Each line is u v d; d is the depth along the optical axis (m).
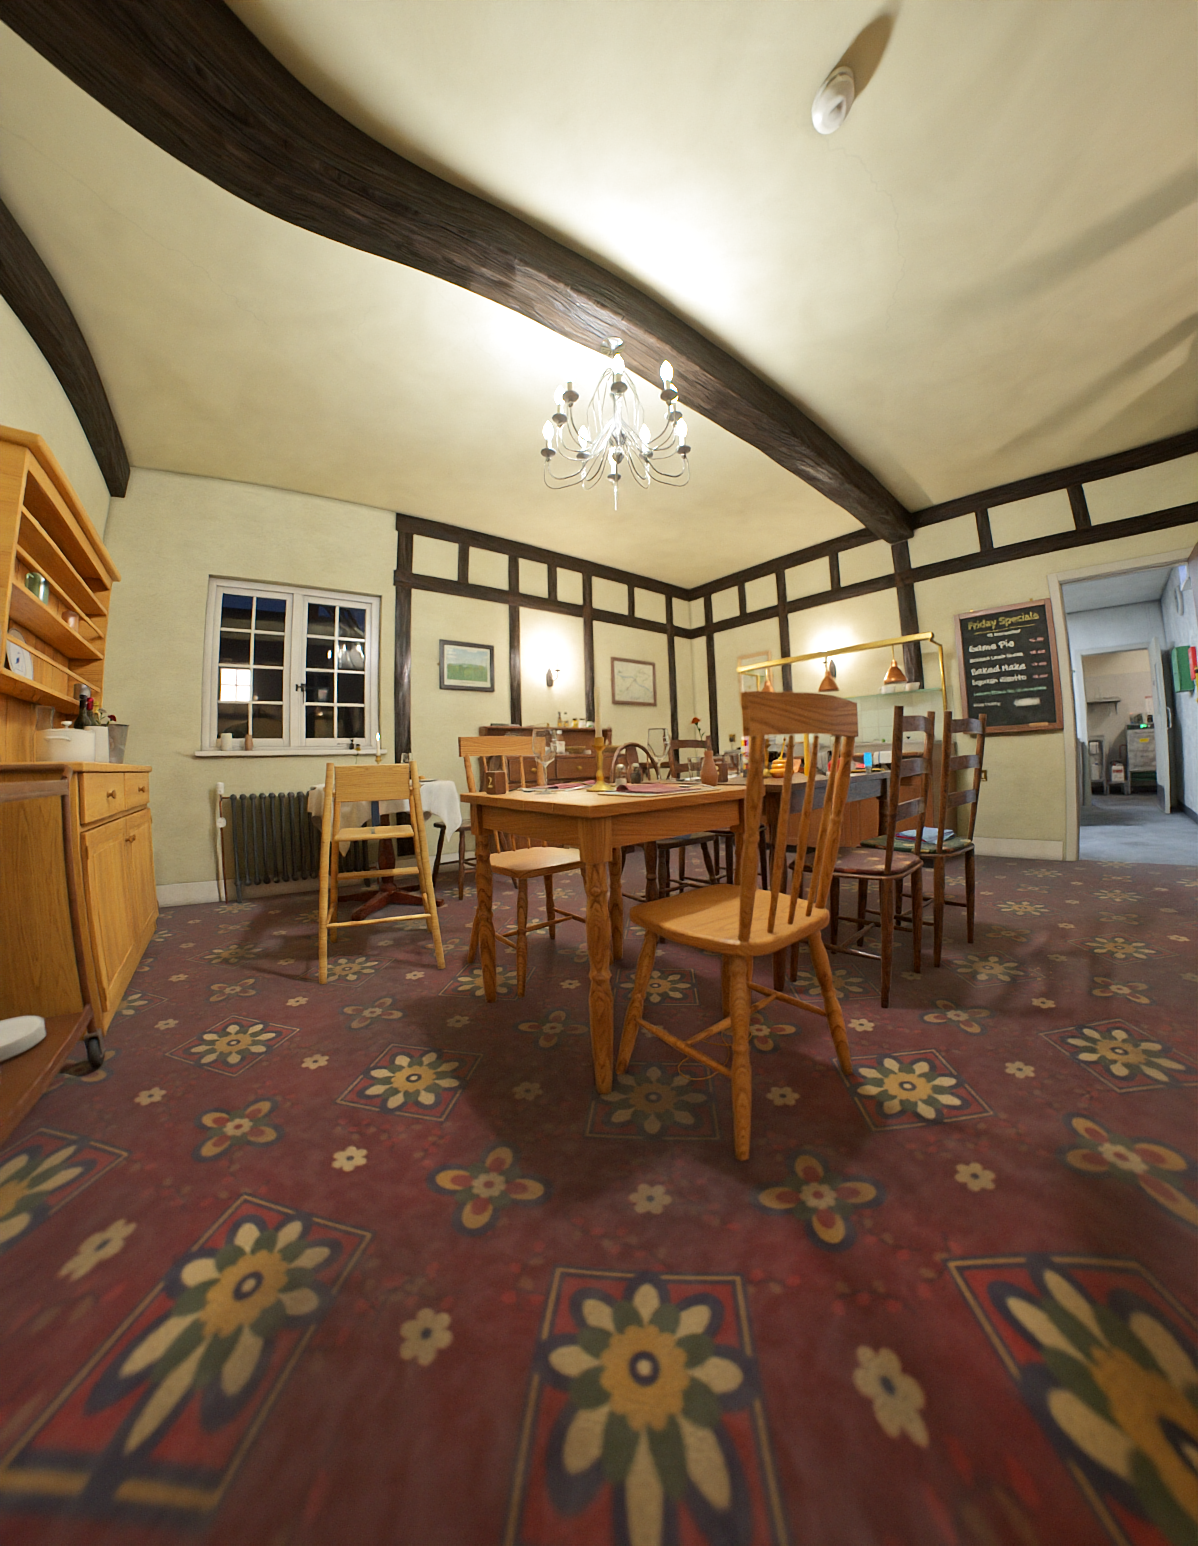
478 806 1.626
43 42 0.820
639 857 4.157
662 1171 0.857
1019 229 1.316
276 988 1.649
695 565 4.984
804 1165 0.834
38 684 1.283
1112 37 0.973
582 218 1.423
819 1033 1.330
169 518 2.612
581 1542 0.353
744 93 1.018
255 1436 0.411
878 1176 0.770
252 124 0.895
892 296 1.697
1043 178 1.180
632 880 3.358
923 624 3.717
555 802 1.197
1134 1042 0.976
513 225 1.389
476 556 4.035
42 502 1.306
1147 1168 0.651
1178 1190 0.614
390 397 2.342
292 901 2.853
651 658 5.282
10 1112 0.624
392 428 2.606
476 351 2.088
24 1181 0.672
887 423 2.614
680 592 5.617
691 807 1.363
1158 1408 0.425
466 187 1.259
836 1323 0.505
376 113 1.021
